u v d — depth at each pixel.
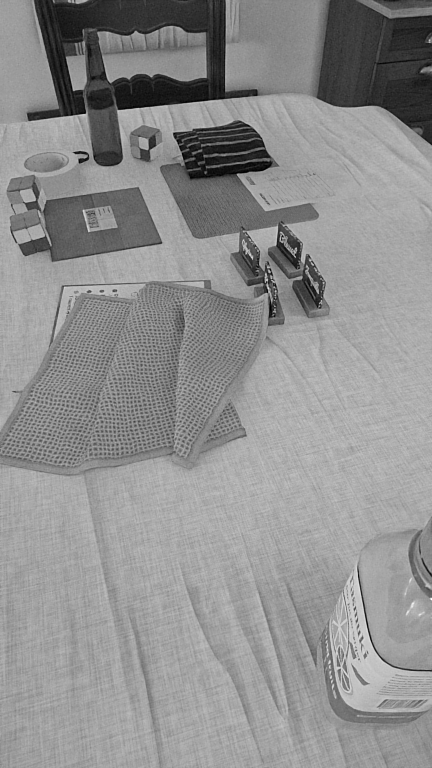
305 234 0.897
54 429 0.614
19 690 0.435
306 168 1.056
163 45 1.948
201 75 2.132
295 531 0.533
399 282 0.808
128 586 0.495
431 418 0.631
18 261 0.840
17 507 0.548
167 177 1.023
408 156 1.056
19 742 0.411
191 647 0.460
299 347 0.712
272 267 0.834
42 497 0.557
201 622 0.474
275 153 1.101
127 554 0.516
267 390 0.660
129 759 0.406
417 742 0.414
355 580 0.327
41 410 0.632
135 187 0.996
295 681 0.443
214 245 0.875
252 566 0.509
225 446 0.603
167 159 1.082
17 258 0.846
